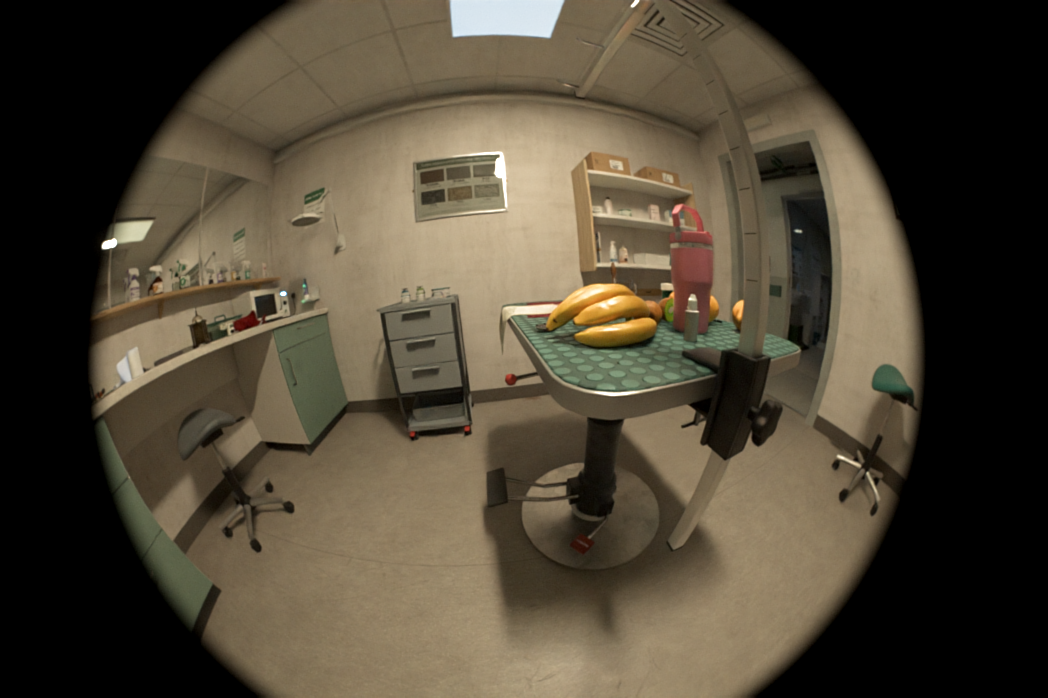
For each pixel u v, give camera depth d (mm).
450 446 1428
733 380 208
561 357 331
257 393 1112
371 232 1486
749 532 521
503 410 1806
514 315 722
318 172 1253
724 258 1636
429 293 1668
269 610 291
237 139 575
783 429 959
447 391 1770
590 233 1425
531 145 1398
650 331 346
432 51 685
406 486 1104
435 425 1482
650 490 916
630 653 304
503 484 797
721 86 87
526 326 551
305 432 1226
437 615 499
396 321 1275
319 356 1488
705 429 247
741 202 152
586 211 1407
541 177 1486
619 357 312
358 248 1508
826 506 336
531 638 423
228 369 949
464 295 1697
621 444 1285
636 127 1355
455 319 1317
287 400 1150
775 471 720
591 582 588
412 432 1474
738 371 200
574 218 1597
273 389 1119
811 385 1257
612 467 771
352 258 1523
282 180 1196
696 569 499
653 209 1517
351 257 1520
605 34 512
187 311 612
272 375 1094
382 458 1315
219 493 673
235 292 1036
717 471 233
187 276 541
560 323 414
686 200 1432
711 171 1404
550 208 1563
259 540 578
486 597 575
